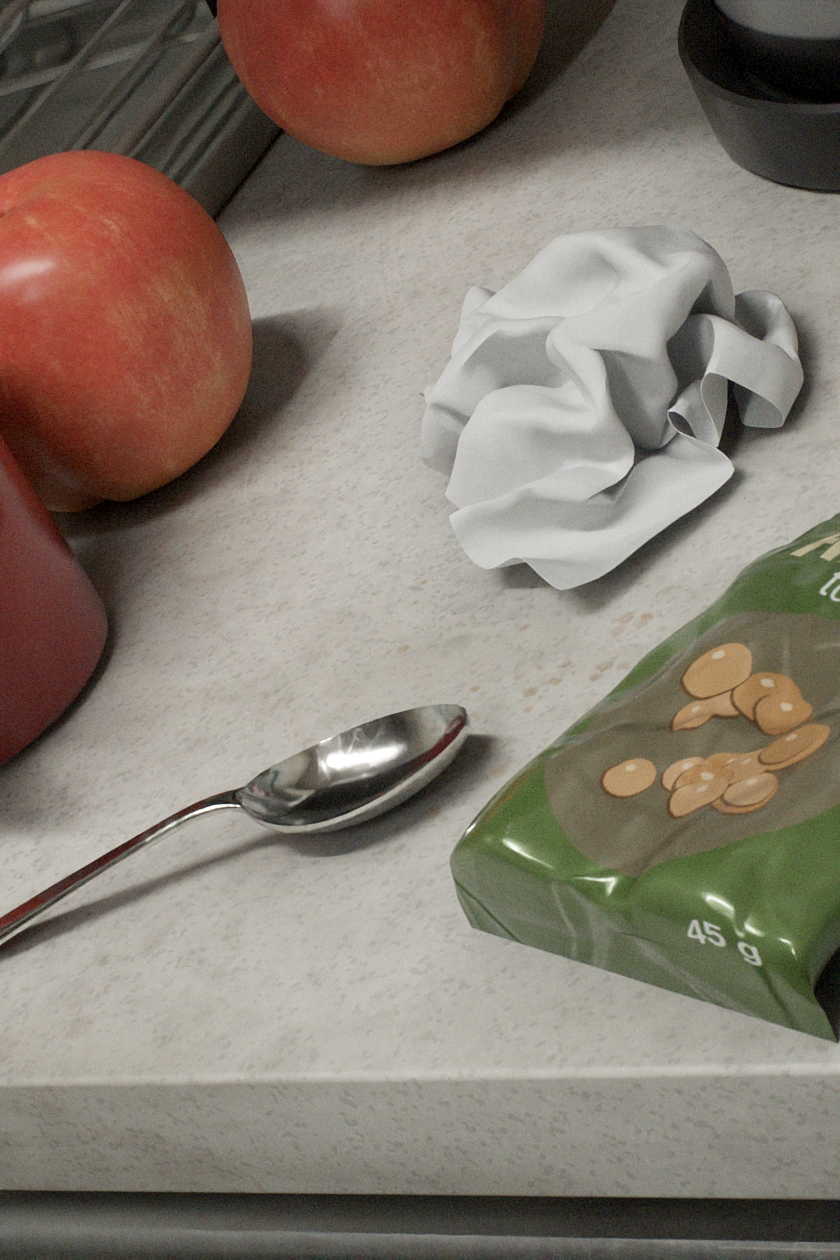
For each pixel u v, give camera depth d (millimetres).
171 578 662
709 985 462
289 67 752
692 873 454
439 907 518
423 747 552
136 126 823
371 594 616
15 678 621
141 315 660
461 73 751
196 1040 520
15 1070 538
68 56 985
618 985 479
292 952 528
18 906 569
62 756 621
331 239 772
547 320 597
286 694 600
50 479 682
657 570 573
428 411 608
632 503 594
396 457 659
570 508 595
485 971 498
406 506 639
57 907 575
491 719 558
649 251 599
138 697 626
